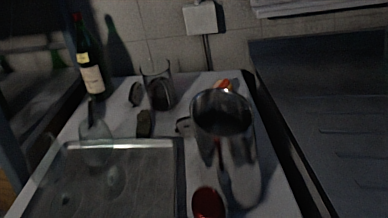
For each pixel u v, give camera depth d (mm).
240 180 304
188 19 625
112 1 720
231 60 687
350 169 316
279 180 345
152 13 699
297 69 550
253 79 690
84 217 355
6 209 703
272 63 596
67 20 736
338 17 576
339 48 582
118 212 351
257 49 635
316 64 551
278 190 332
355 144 347
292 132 391
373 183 293
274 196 326
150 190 372
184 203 344
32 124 552
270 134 556
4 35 886
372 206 273
